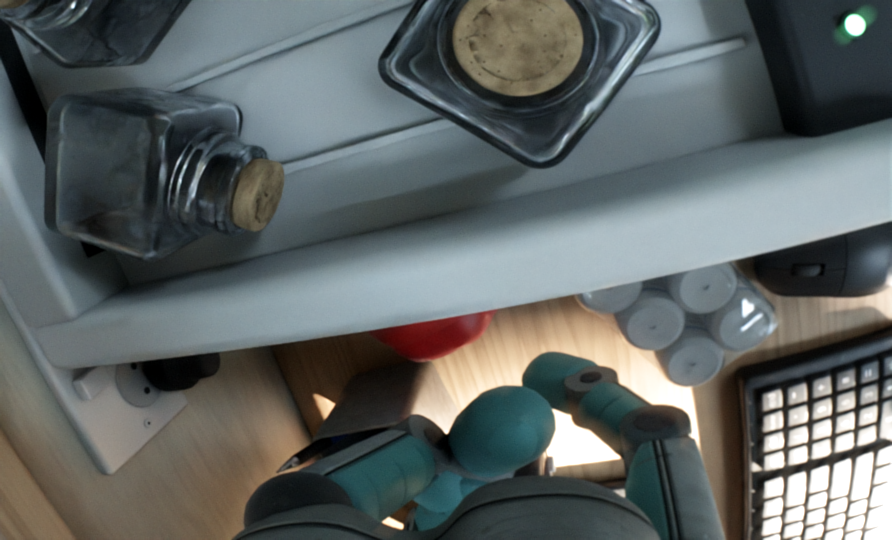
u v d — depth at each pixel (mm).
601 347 368
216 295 200
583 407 177
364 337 442
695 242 130
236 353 444
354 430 360
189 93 221
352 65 193
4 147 224
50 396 289
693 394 347
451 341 345
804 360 293
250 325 196
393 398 379
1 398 264
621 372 366
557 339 380
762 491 319
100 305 240
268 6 197
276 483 114
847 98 114
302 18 194
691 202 129
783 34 119
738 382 320
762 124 143
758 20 130
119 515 299
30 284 236
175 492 342
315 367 470
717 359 268
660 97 155
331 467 123
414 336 352
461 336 341
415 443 150
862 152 105
